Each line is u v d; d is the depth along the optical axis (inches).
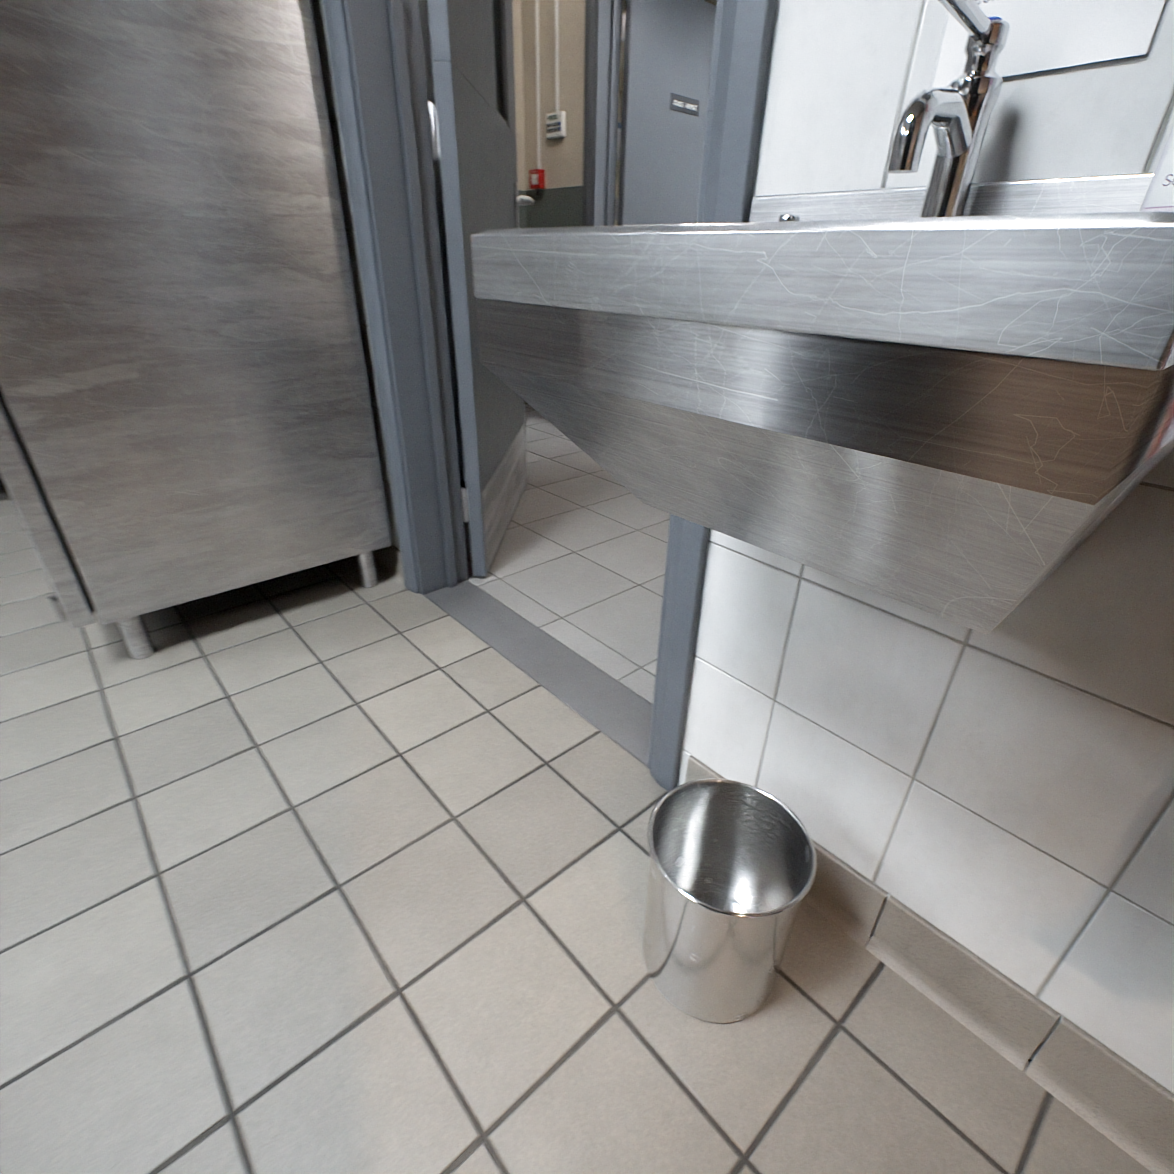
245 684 54.78
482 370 66.61
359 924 35.48
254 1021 30.85
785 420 13.09
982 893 29.25
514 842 40.61
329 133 50.87
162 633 61.74
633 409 16.91
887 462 11.90
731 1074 29.28
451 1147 26.66
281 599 68.26
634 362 15.76
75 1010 31.13
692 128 133.33
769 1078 29.16
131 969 32.95
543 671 57.43
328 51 49.40
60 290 43.80
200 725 49.94
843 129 23.67
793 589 31.94
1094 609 22.39
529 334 18.55
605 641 62.15
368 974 32.98
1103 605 22.15
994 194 20.43
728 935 27.40
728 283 13.01
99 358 46.59
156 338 48.40
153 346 48.46
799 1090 28.77
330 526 63.60
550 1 118.37
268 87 47.18
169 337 48.92
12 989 31.94
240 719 50.76
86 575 51.21
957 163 19.34
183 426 51.79
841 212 24.12
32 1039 29.95
